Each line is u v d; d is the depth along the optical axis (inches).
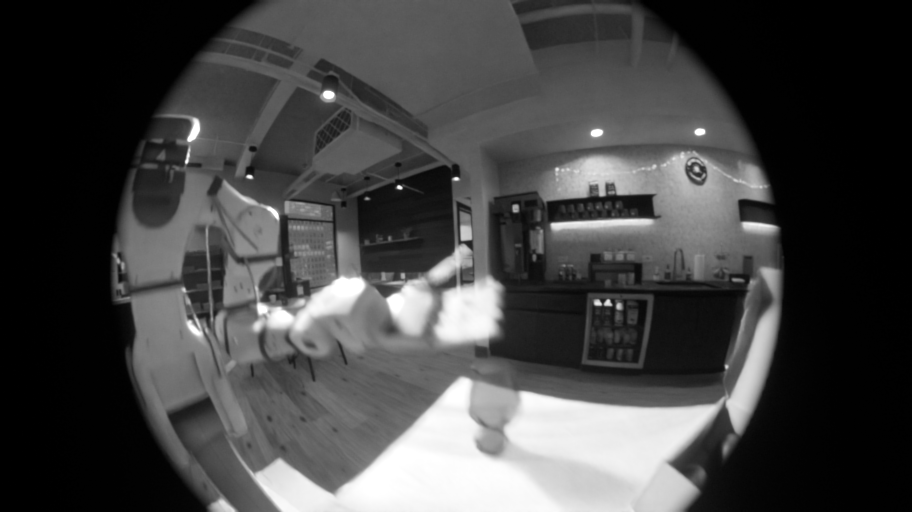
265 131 80.76
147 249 5.52
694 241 58.82
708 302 42.88
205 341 10.01
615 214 72.97
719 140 37.07
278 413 50.31
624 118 52.09
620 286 63.09
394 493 9.03
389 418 54.56
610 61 46.65
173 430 5.21
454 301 10.48
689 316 47.34
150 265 5.85
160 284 6.63
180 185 7.13
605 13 27.47
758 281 5.04
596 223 82.66
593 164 79.47
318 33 31.03
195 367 9.28
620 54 43.20
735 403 4.41
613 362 62.56
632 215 69.51
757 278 5.05
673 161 58.86
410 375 78.95
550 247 94.94
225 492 6.47
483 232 84.79
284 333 12.73
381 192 215.23
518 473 10.07
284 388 64.33
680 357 48.96
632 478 7.03
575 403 15.79
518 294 80.69
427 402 62.19
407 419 54.33
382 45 41.30
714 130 33.90
